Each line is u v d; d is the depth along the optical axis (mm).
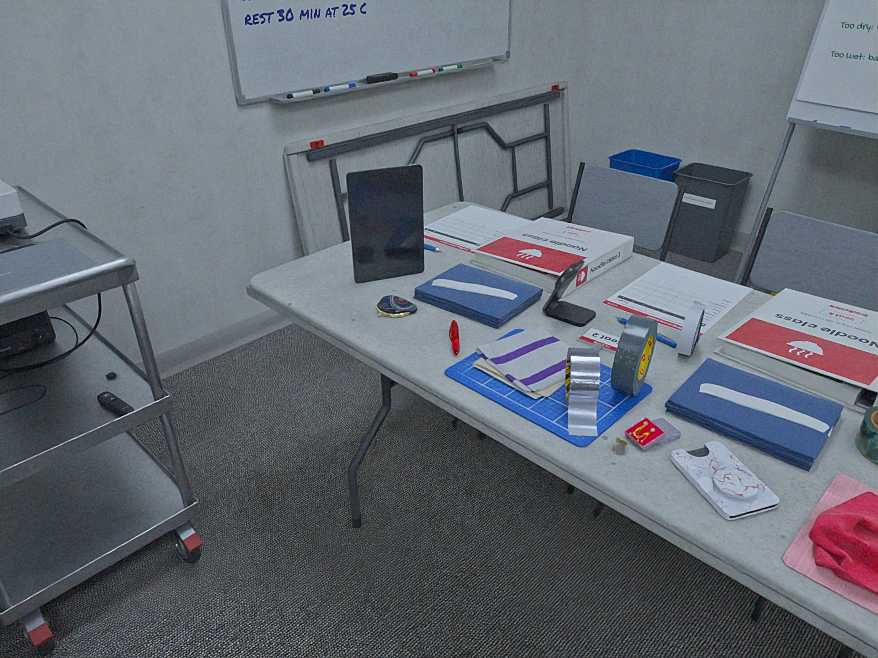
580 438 1021
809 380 1127
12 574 1498
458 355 1236
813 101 2592
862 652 754
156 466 1805
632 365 1041
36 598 1438
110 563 1543
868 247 1603
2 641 1552
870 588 762
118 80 2025
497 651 1520
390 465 2065
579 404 1053
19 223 1499
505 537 1811
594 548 1775
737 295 1434
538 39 3367
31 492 1723
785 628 1564
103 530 1608
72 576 1483
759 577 812
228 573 1715
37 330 1690
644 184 2000
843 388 1090
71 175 2025
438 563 1737
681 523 876
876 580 788
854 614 755
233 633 1565
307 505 1920
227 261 2522
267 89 2377
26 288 1141
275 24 2312
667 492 925
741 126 3237
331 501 1933
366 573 1711
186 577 1705
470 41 3013
